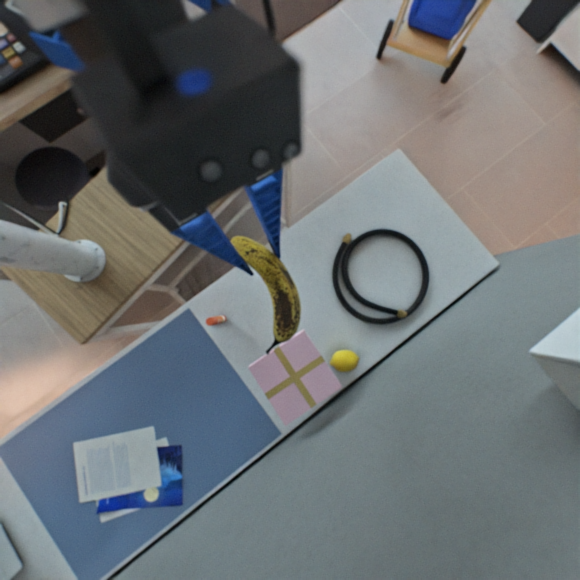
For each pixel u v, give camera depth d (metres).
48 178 0.973
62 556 0.479
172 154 0.060
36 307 1.415
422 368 0.410
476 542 0.176
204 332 0.524
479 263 0.546
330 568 0.227
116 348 1.395
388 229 0.535
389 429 0.335
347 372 0.519
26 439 0.499
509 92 1.581
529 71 1.597
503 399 0.261
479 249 0.549
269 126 0.070
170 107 0.056
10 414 1.354
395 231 0.534
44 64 0.727
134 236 0.574
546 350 0.199
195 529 0.439
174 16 0.090
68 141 1.355
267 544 0.301
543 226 1.493
